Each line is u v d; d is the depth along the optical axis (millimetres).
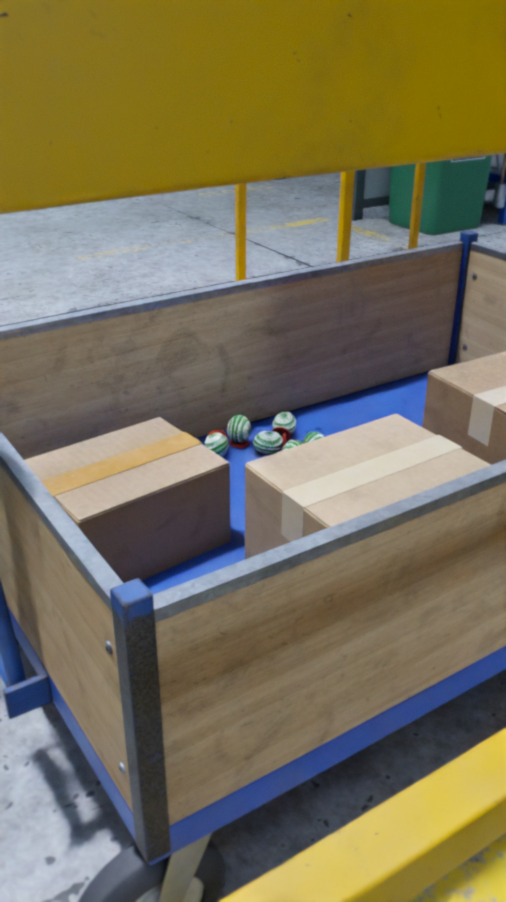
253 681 854
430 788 557
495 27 273
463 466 1202
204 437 1650
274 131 243
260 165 246
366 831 528
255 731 892
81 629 865
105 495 1182
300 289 1627
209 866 1008
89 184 219
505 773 568
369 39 248
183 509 1243
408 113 268
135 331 1462
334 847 518
